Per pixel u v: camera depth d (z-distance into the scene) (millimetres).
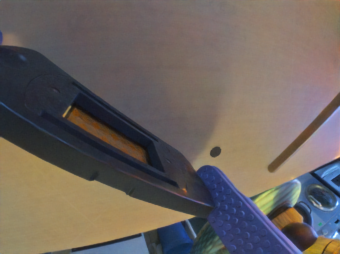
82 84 54
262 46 89
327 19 102
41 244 71
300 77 121
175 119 87
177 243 1255
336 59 134
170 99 80
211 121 100
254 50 88
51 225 71
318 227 1672
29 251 66
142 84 69
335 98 124
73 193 73
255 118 118
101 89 60
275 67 103
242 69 92
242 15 73
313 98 145
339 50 130
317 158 233
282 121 137
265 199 393
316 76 131
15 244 58
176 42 66
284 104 127
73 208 77
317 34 105
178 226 1424
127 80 64
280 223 479
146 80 69
